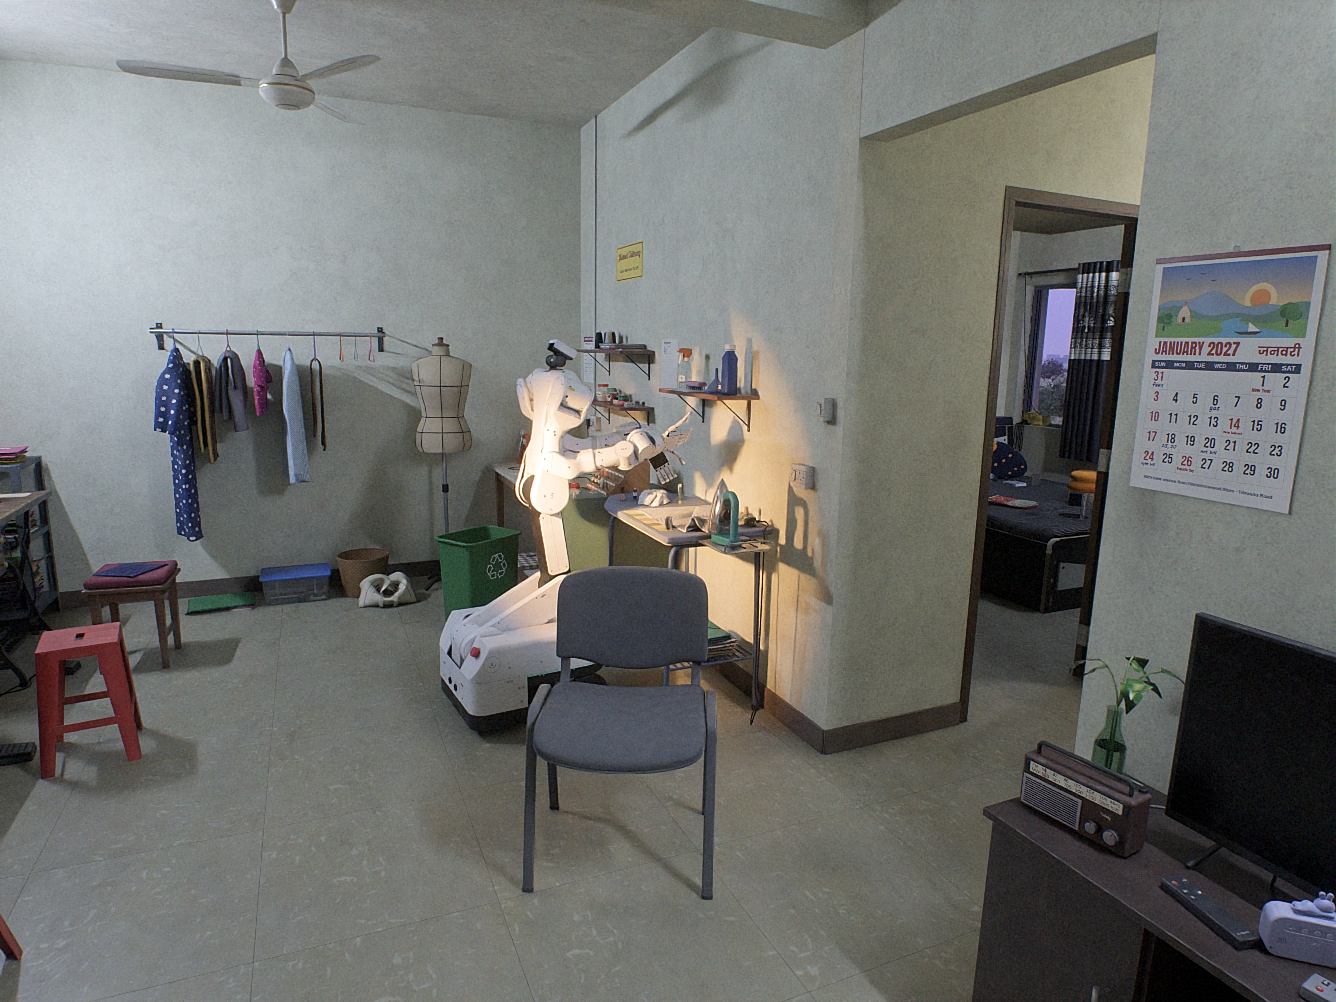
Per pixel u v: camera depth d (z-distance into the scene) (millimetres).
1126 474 1841
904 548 3039
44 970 1902
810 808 2690
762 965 1991
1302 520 1508
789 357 3110
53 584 4426
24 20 3476
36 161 4088
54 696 2739
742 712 3398
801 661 3162
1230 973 1252
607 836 2513
